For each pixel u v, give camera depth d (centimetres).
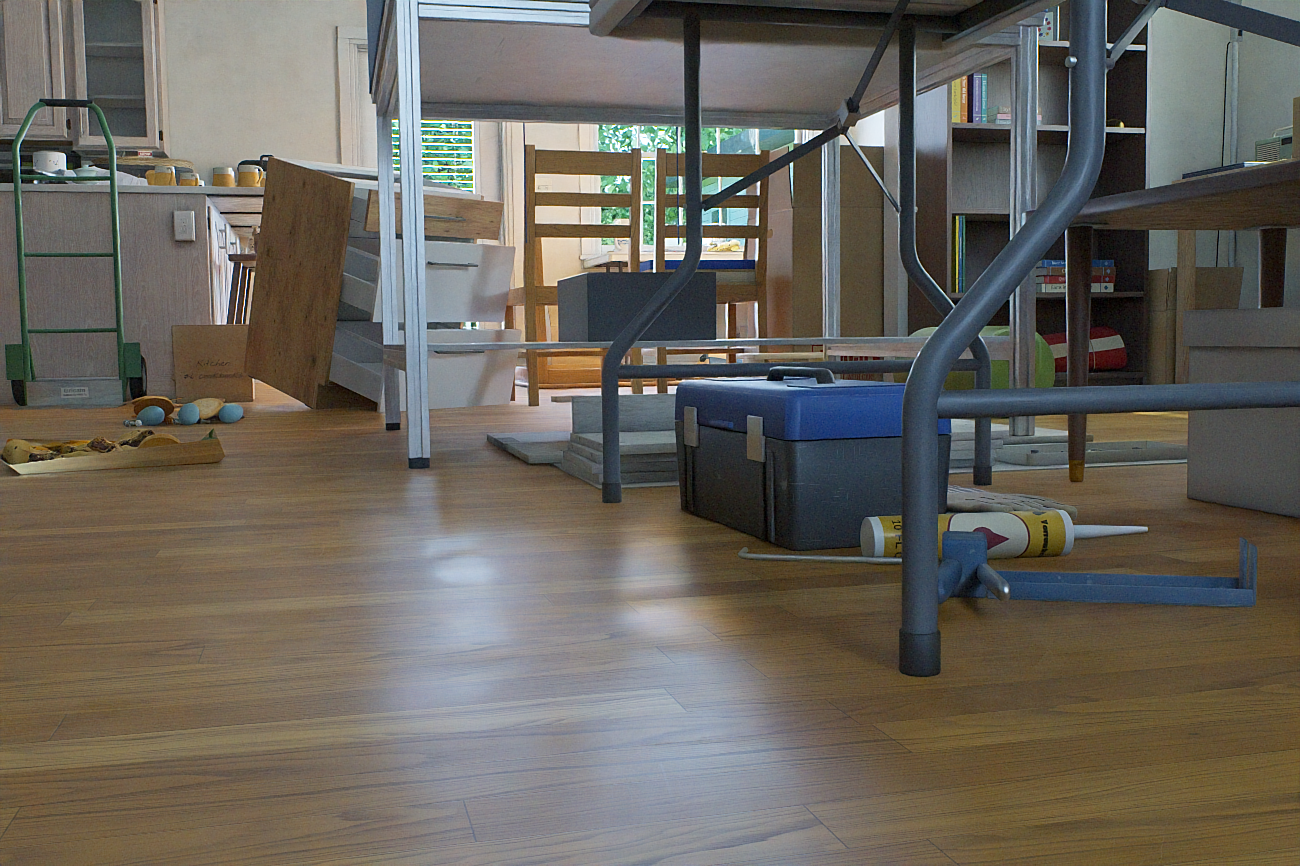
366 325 461.3
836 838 59.8
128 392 535.4
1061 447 240.4
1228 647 94.6
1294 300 468.2
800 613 108.3
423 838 60.5
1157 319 451.7
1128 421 331.7
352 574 129.5
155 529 163.1
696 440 164.8
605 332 271.7
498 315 465.2
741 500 152.2
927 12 191.4
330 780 68.7
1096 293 448.7
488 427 344.2
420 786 67.6
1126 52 450.0
